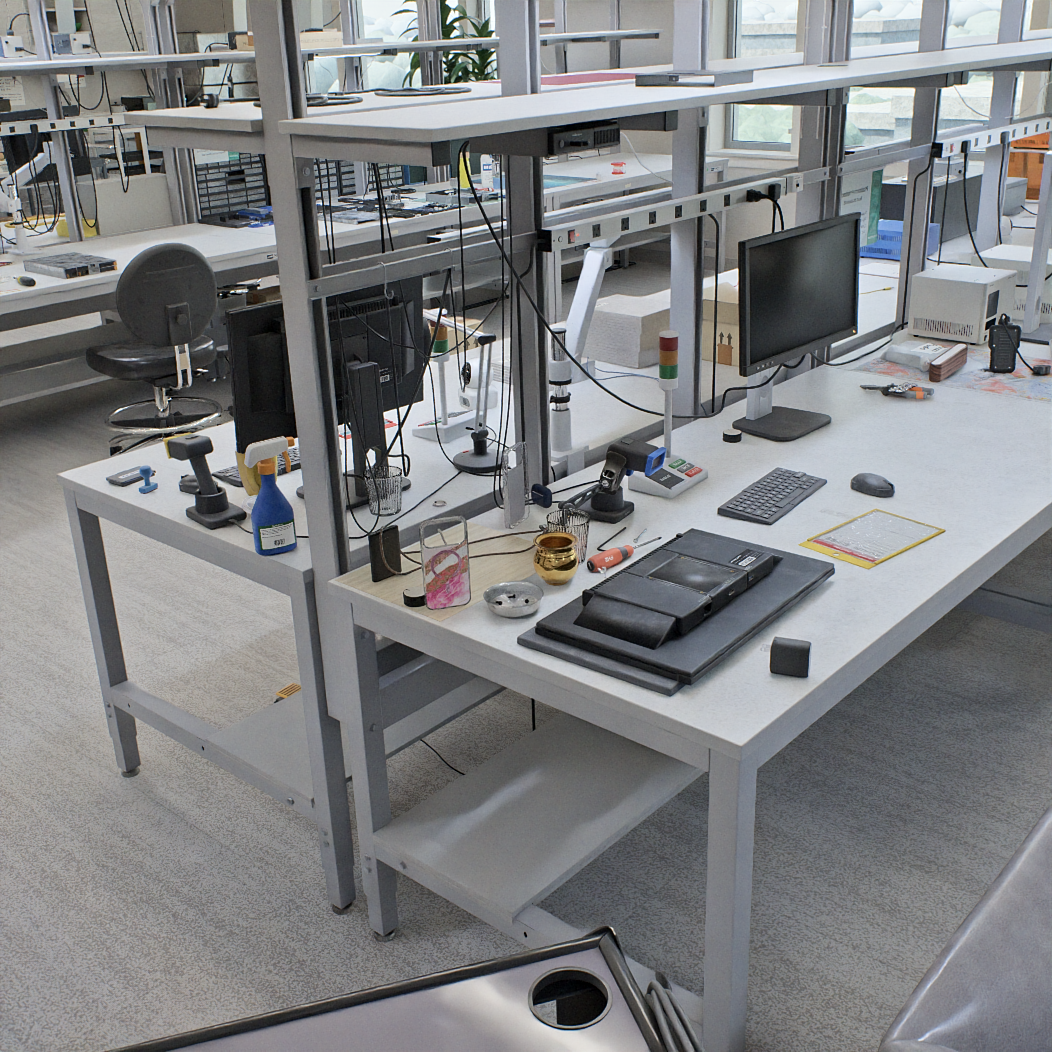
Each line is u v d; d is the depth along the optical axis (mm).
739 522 2499
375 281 2216
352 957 2561
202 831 2975
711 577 2102
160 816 3036
